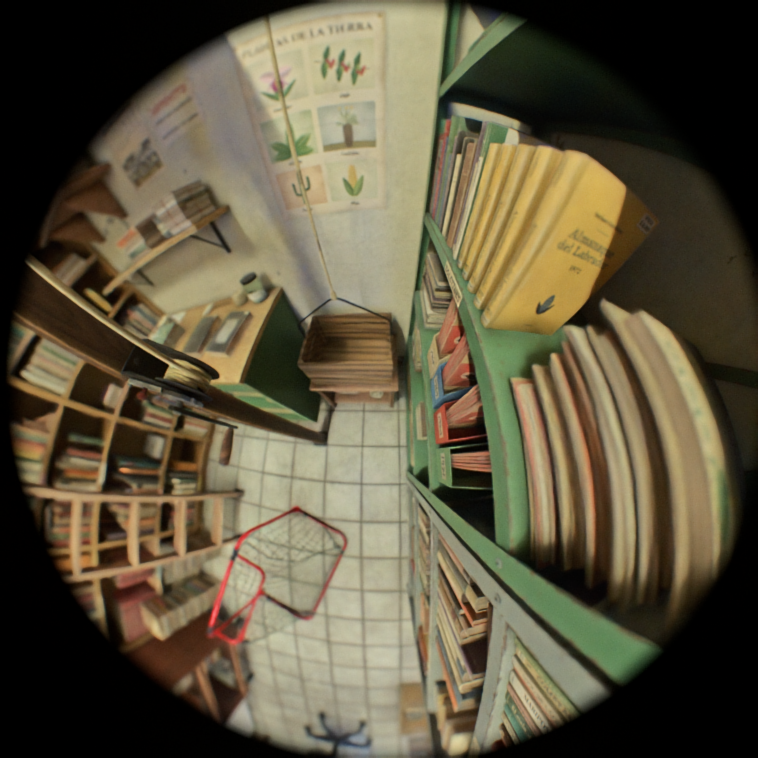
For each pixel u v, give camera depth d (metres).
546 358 0.206
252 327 0.642
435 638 0.230
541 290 0.153
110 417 0.370
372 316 0.926
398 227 0.554
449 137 0.194
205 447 1.098
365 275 0.761
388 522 1.030
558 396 0.123
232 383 0.541
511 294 0.167
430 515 0.422
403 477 1.170
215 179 0.266
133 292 0.468
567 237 0.094
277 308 0.776
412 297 0.832
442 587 0.287
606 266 0.103
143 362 0.175
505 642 0.062
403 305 0.945
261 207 0.412
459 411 0.357
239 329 0.606
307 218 0.491
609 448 0.065
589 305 0.249
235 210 0.390
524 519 0.124
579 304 0.159
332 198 0.436
